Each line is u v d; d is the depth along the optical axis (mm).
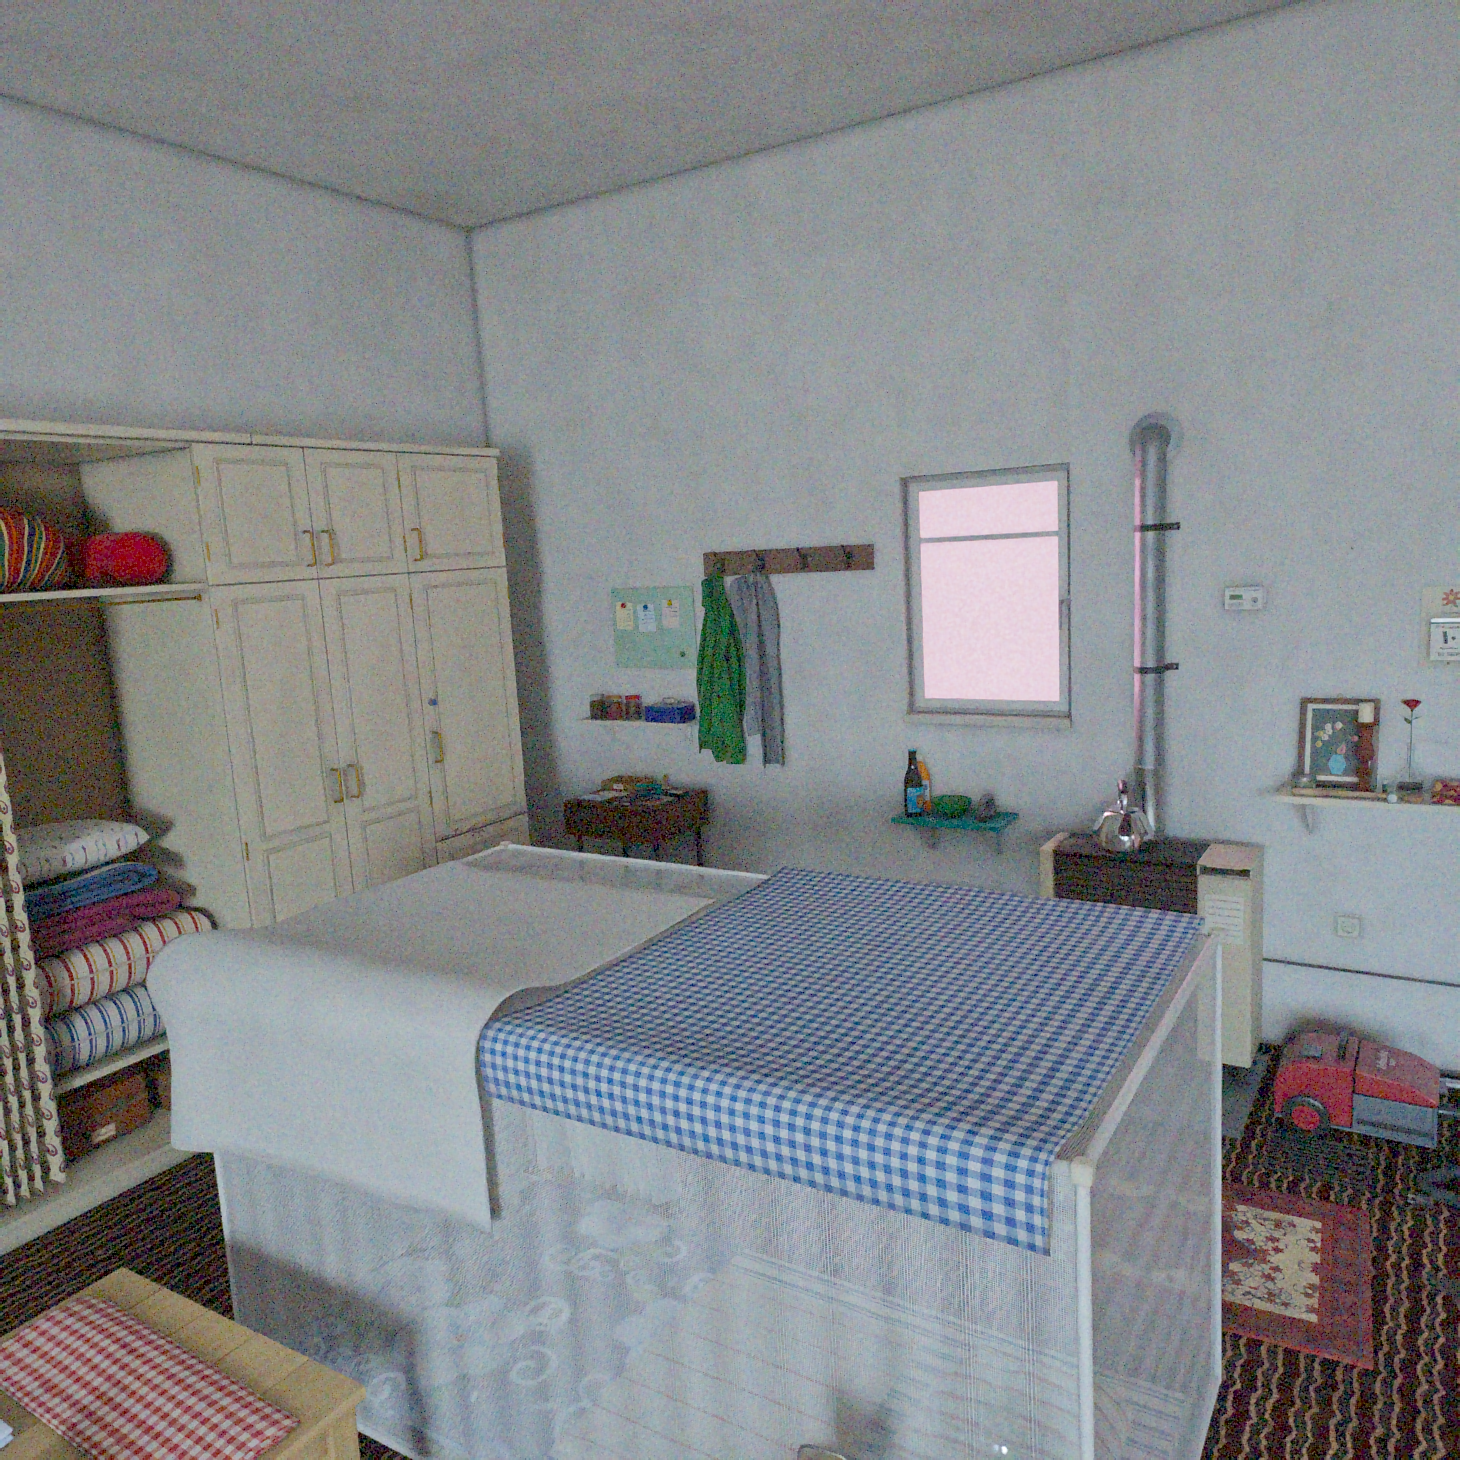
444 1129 2048
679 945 2353
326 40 3300
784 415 4537
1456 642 3466
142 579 3492
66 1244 3189
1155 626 3818
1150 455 3733
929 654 4435
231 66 3441
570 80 3656
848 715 4606
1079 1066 1736
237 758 3633
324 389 4598
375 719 4082
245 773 3658
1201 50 3584
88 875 3473
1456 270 3338
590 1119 1856
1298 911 3840
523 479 5295
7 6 3039
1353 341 3495
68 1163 3443
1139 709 3887
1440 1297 2669
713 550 4814
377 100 3736
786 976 2153
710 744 4875
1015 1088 1677
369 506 4025
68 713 3798
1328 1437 2288
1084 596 4036
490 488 4525
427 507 4249
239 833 3672
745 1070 1742
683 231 4640
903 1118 1574
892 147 4137
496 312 5216
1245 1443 2281
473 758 4496
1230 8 3443
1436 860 3606
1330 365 3536
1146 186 3723
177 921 3679
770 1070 1745
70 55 3329
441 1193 2084
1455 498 3426
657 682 5082
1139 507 3782
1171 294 3735
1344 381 3524
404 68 3507
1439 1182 3101
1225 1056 3665
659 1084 1762
